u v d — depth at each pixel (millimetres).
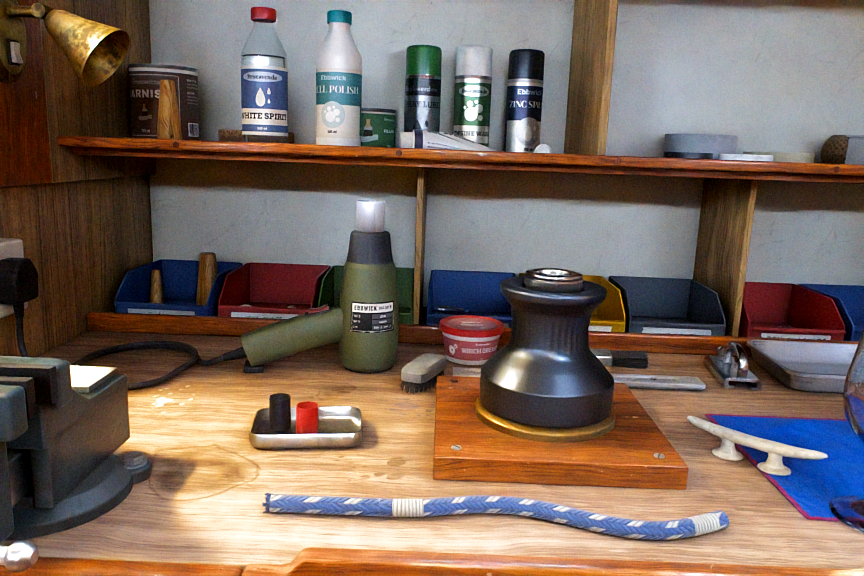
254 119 965
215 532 510
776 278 1238
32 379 447
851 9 1145
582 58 1061
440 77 1109
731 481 621
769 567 460
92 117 989
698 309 1167
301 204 1224
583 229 1226
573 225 1224
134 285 1114
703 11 1149
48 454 494
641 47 1162
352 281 854
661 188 1209
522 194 1215
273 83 960
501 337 1013
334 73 955
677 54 1164
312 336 867
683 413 782
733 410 797
